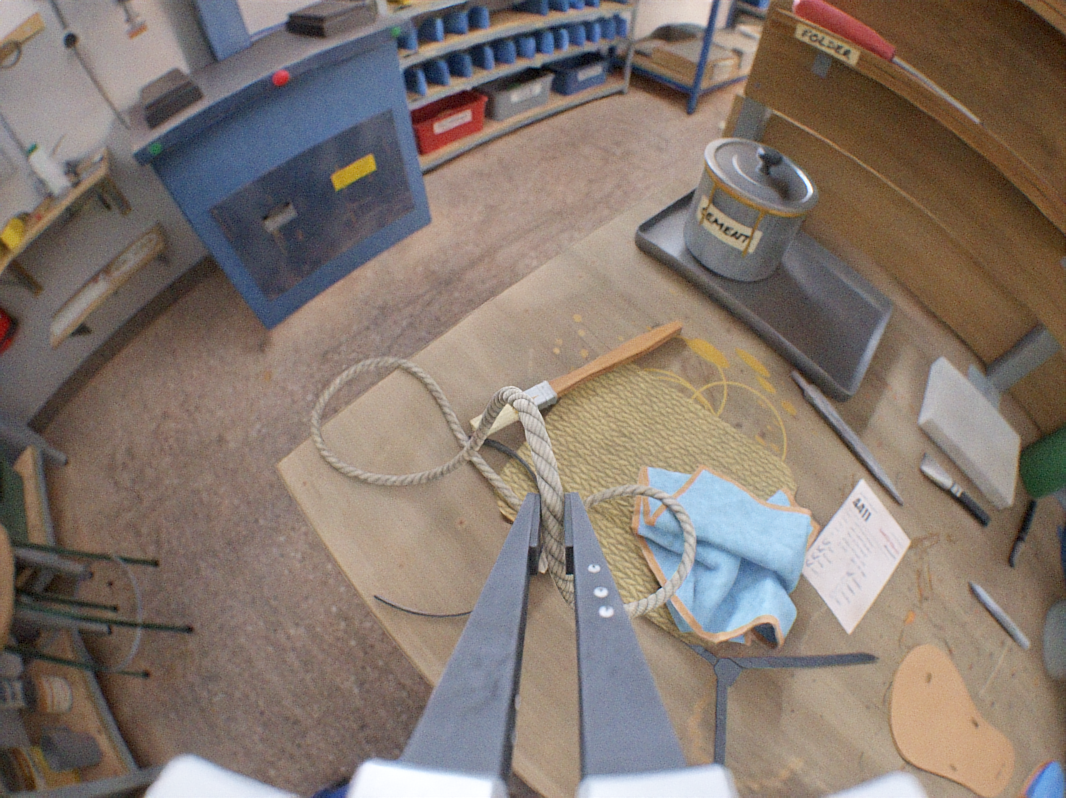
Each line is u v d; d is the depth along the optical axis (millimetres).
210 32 837
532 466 302
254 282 1252
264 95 861
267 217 1129
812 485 294
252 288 1261
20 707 491
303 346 1403
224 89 766
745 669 234
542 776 207
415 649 247
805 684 224
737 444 307
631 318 368
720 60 2019
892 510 280
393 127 1228
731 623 224
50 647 659
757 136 422
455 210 1725
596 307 374
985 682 193
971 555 252
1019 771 132
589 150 1959
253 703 862
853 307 379
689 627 232
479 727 51
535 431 134
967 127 181
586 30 1787
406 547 279
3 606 386
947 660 210
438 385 338
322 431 319
